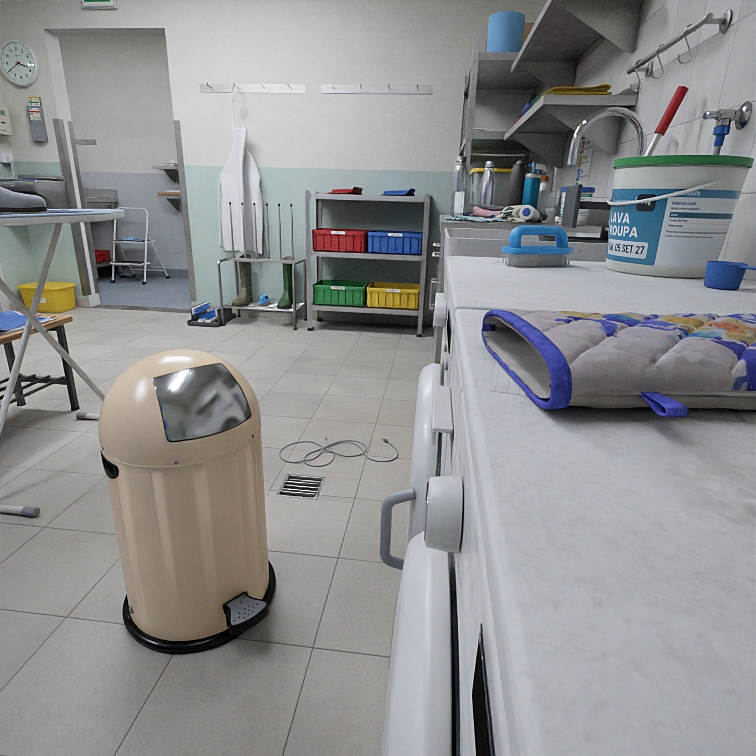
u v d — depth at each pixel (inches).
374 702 39.71
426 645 12.79
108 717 37.95
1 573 51.83
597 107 69.03
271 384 106.30
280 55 139.40
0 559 53.77
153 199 225.71
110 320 155.19
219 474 39.92
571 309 23.64
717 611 6.10
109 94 213.11
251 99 144.00
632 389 11.37
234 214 154.26
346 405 96.68
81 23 142.66
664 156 33.02
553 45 86.21
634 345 12.06
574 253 50.79
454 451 17.05
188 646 43.20
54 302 160.35
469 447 12.12
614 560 6.93
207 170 152.00
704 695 5.04
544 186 99.55
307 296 146.61
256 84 142.44
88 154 222.49
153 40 204.23
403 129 141.92
